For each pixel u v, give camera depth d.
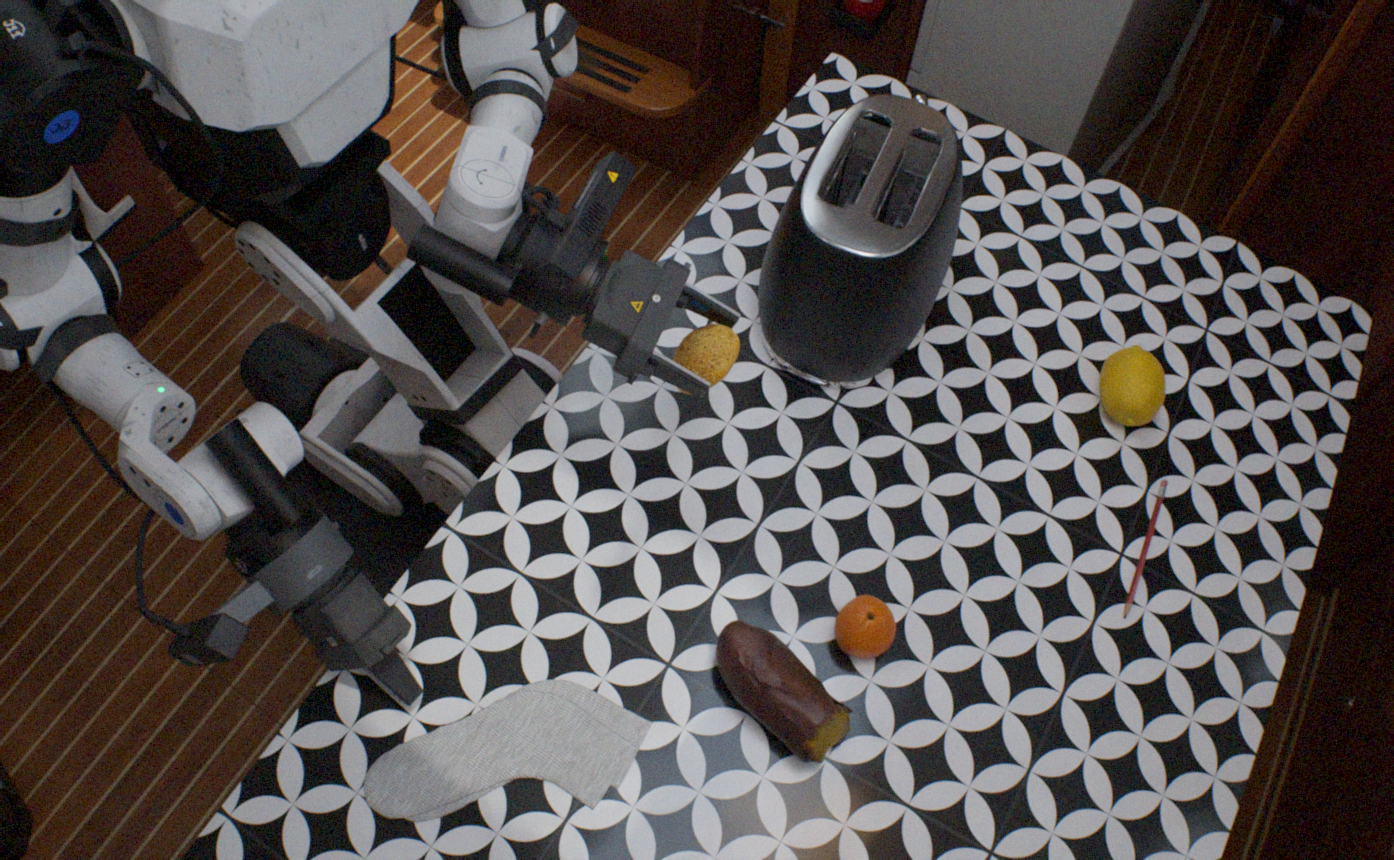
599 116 2.260
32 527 1.772
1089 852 0.882
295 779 0.890
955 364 1.156
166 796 1.542
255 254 1.060
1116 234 1.272
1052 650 0.984
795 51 2.187
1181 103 2.499
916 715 0.947
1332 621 1.656
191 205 2.189
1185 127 2.452
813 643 0.981
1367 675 1.426
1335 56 1.516
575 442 1.085
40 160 0.682
